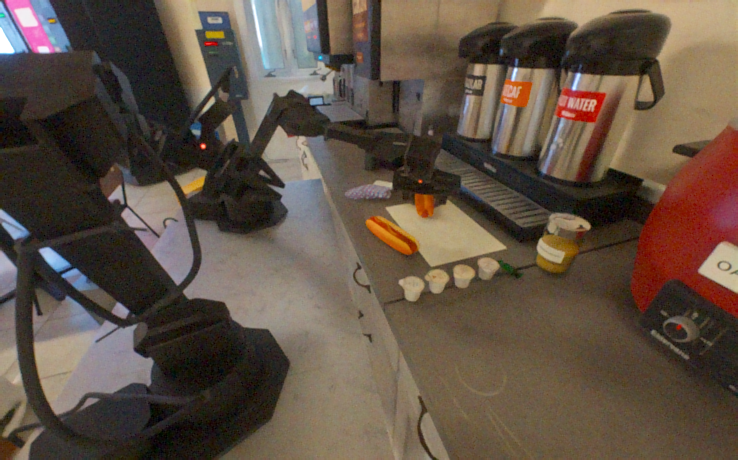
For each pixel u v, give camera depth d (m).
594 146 0.587
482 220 0.701
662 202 0.394
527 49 0.646
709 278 0.314
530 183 0.706
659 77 0.518
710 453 0.302
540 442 0.312
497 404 0.345
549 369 0.381
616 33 0.486
